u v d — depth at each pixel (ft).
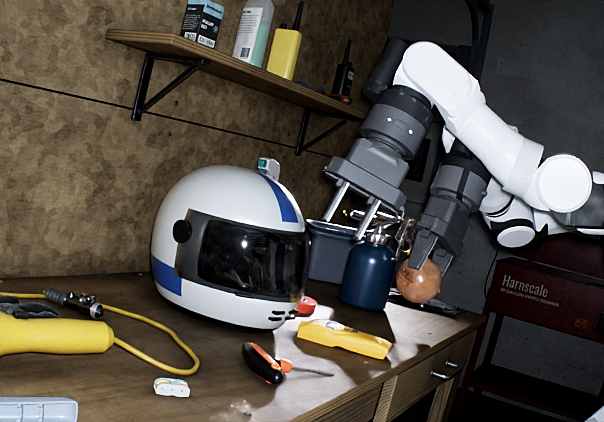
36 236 3.318
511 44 12.268
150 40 3.227
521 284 10.233
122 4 3.462
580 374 11.221
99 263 3.793
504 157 2.741
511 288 10.317
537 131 11.947
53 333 2.112
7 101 2.959
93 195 3.632
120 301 3.311
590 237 11.182
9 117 2.993
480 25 12.616
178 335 2.988
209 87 4.327
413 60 2.794
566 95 11.664
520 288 10.237
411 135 2.798
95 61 3.403
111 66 3.516
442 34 13.039
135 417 1.995
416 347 3.734
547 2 11.889
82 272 3.682
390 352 3.511
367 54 6.300
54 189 3.363
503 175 2.776
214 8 3.644
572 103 11.599
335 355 3.241
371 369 3.123
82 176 3.524
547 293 9.994
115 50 3.511
